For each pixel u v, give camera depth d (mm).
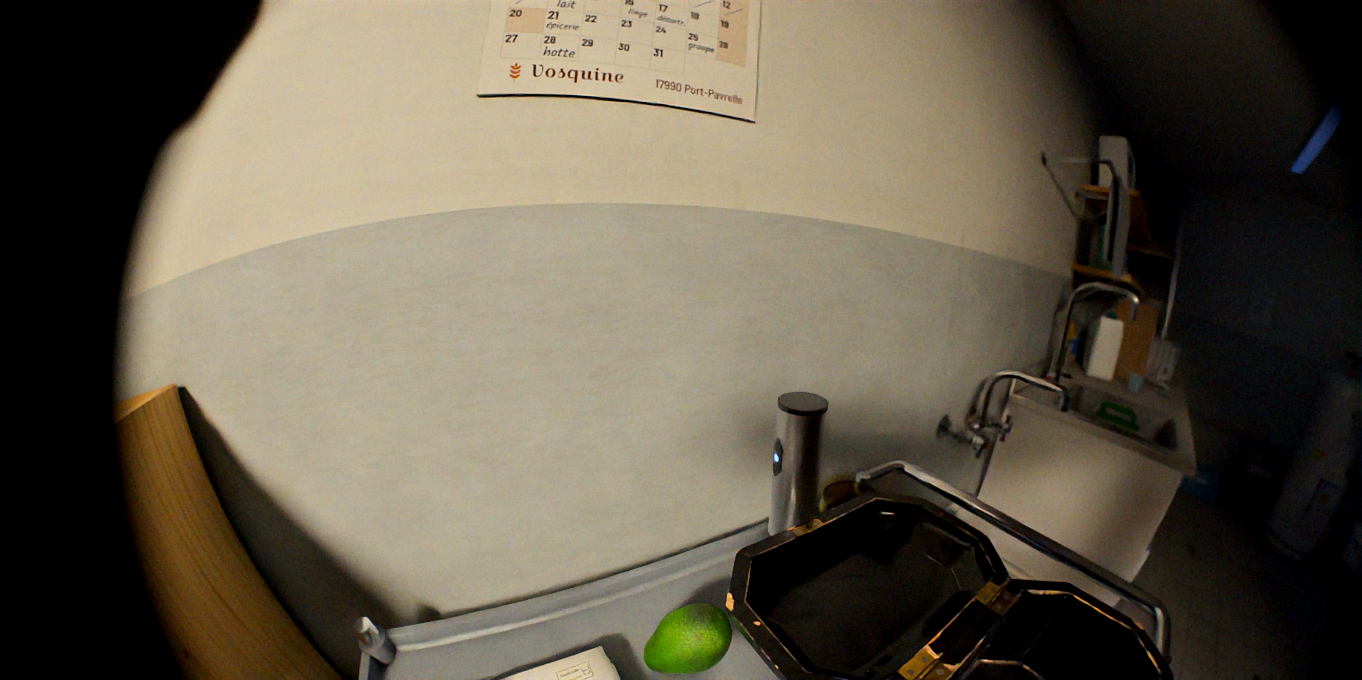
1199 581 1104
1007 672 291
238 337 154
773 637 247
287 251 173
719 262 437
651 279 399
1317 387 885
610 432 427
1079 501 912
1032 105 758
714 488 541
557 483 407
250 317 160
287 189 154
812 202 480
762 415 548
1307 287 949
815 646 273
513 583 404
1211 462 1823
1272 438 1335
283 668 154
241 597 136
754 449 560
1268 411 1367
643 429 450
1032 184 850
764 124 405
